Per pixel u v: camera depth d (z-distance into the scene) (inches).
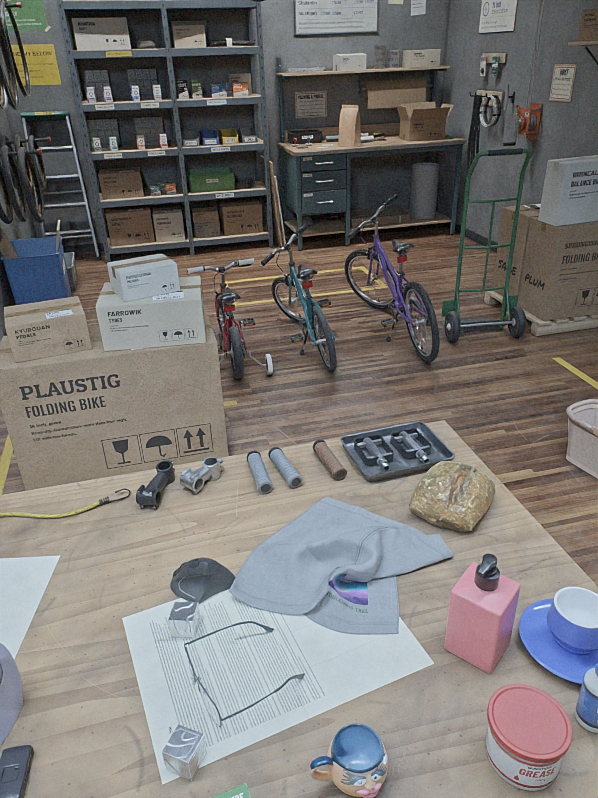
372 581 43.56
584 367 145.62
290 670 37.65
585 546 94.18
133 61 219.43
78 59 215.22
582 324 163.83
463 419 127.00
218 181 229.30
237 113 235.30
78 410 104.16
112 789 32.04
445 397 135.20
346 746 32.89
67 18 207.74
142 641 39.86
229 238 237.94
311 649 38.91
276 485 53.68
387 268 168.71
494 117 212.07
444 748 33.31
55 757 33.59
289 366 150.89
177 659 38.59
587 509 101.56
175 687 36.91
